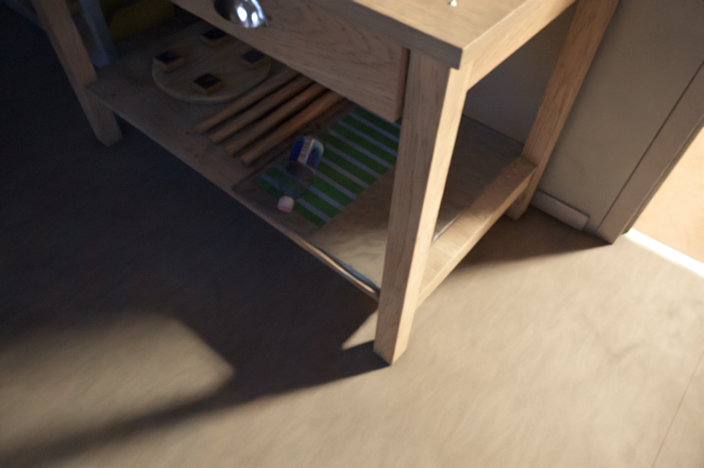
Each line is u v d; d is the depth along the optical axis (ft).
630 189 4.098
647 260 4.427
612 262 4.401
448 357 3.788
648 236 4.594
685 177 5.099
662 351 3.884
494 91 4.364
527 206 4.698
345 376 3.669
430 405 3.556
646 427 3.518
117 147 5.118
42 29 6.414
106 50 5.097
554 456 3.373
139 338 3.810
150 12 5.588
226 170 3.992
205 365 3.690
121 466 3.254
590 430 3.489
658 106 3.581
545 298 4.146
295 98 4.417
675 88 3.446
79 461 3.268
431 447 3.379
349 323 3.941
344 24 1.974
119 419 3.435
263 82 4.560
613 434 3.479
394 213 2.576
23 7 5.855
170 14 5.783
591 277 4.294
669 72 3.413
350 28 1.965
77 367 3.656
